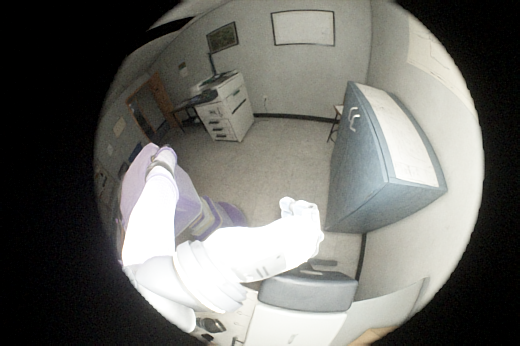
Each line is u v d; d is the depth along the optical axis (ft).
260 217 4.194
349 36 2.725
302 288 0.664
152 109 8.510
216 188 4.967
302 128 6.724
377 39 2.014
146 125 12.226
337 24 2.391
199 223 2.407
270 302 0.584
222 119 5.049
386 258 1.711
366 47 2.858
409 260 0.989
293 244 0.263
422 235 0.975
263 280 0.729
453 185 0.549
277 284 0.697
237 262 0.201
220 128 5.518
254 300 0.729
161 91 5.510
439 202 0.811
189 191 1.810
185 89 6.189
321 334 0.271
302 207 0.476
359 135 1.804
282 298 0.611
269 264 0.231
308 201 4.423
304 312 0.522
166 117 8.310
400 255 1.314
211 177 5.322
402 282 0.788
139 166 0.877
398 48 1.237
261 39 3.615
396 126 1.379
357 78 4.311
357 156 1.836
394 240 1.740
